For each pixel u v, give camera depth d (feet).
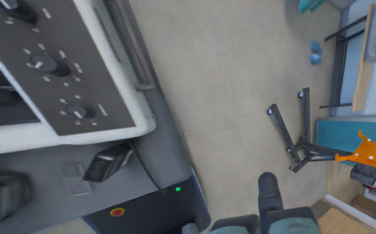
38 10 0.458
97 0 0.611
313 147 4.296
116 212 1.864
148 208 2.113
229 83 3.134
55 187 0.825
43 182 0.793
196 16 2.447
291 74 4.228
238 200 4.310
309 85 4.904
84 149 0.855
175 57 2.424
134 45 0.688
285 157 5.198
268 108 4.037
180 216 2.465
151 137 1.044
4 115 0.668
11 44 0.446
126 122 0.662
